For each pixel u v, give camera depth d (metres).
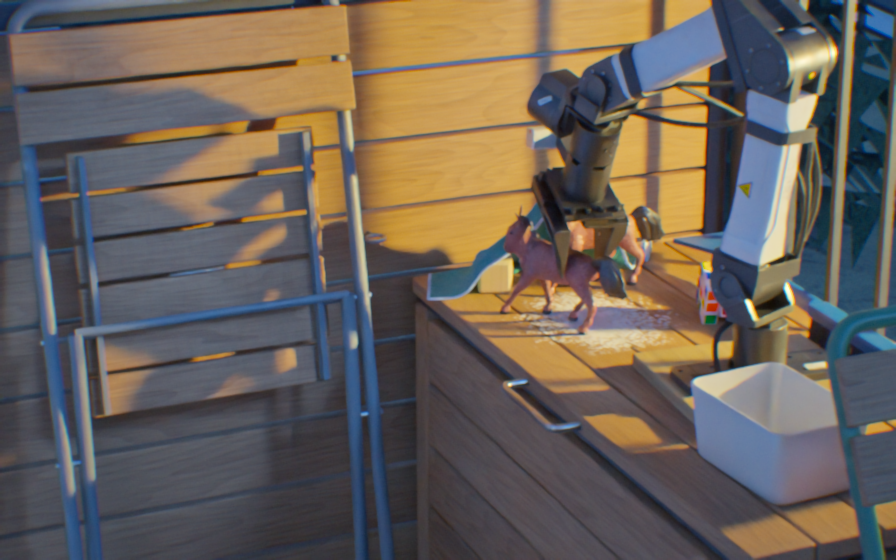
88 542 2.489
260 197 2.530
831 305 2.455
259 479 2.738
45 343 2.435
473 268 2.634
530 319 2.546
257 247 2.538
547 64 2.716
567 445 2.306
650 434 2.205
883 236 2.565
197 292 2.515
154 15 2.476
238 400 2.689
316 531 2.800
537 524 2.420
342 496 2.799
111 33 2.421
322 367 2.578
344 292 2.554
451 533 2.700
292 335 2.572
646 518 2.140
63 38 2.399
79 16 2.439
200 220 2.504
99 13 2.448
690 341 2.477
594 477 2.249
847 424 1.764
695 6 2.780
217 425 2.688
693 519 2.031
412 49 2.631
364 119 2.634
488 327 2.518
